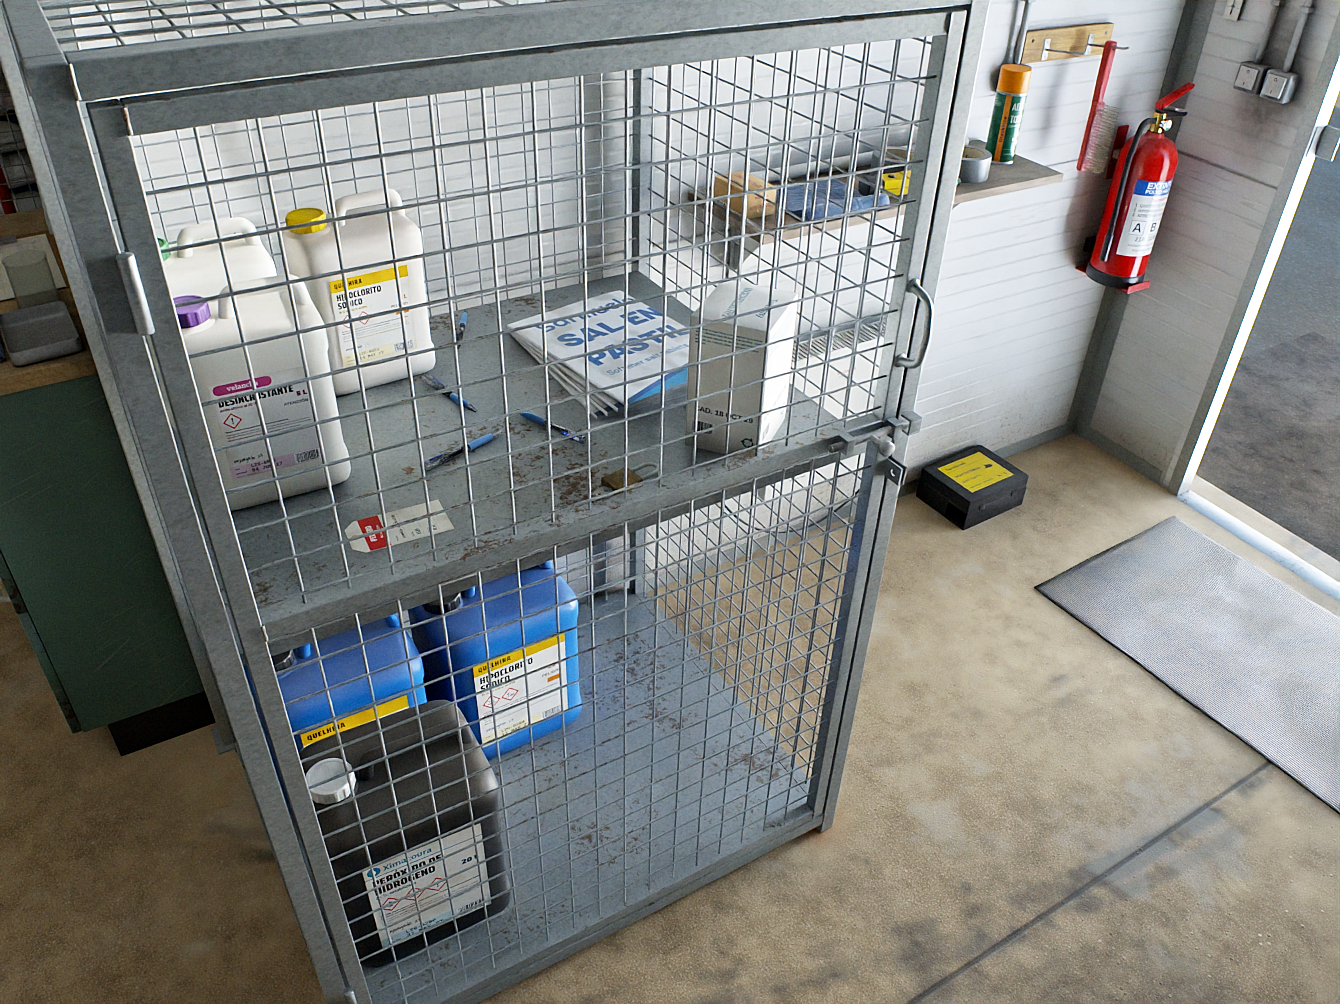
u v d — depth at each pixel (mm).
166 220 1586
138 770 2137
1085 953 1878
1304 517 2993
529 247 1907
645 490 1326
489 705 2027
